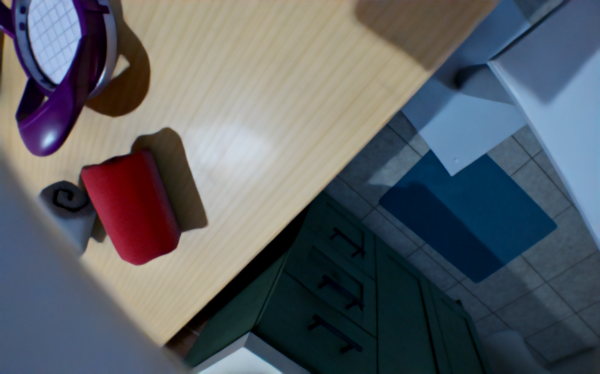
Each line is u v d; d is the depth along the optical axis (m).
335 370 0.480
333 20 0.145
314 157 0.180
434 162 1.012
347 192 1.163
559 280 1.037
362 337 0.594
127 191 0.179
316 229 0.827
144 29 0.176
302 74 0.161
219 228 0.225
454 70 0.864
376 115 0.159
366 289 0.754
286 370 0.407
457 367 0.734
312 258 0.721
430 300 0.959
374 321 0.666
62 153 0.250
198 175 0.210
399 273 0.979
